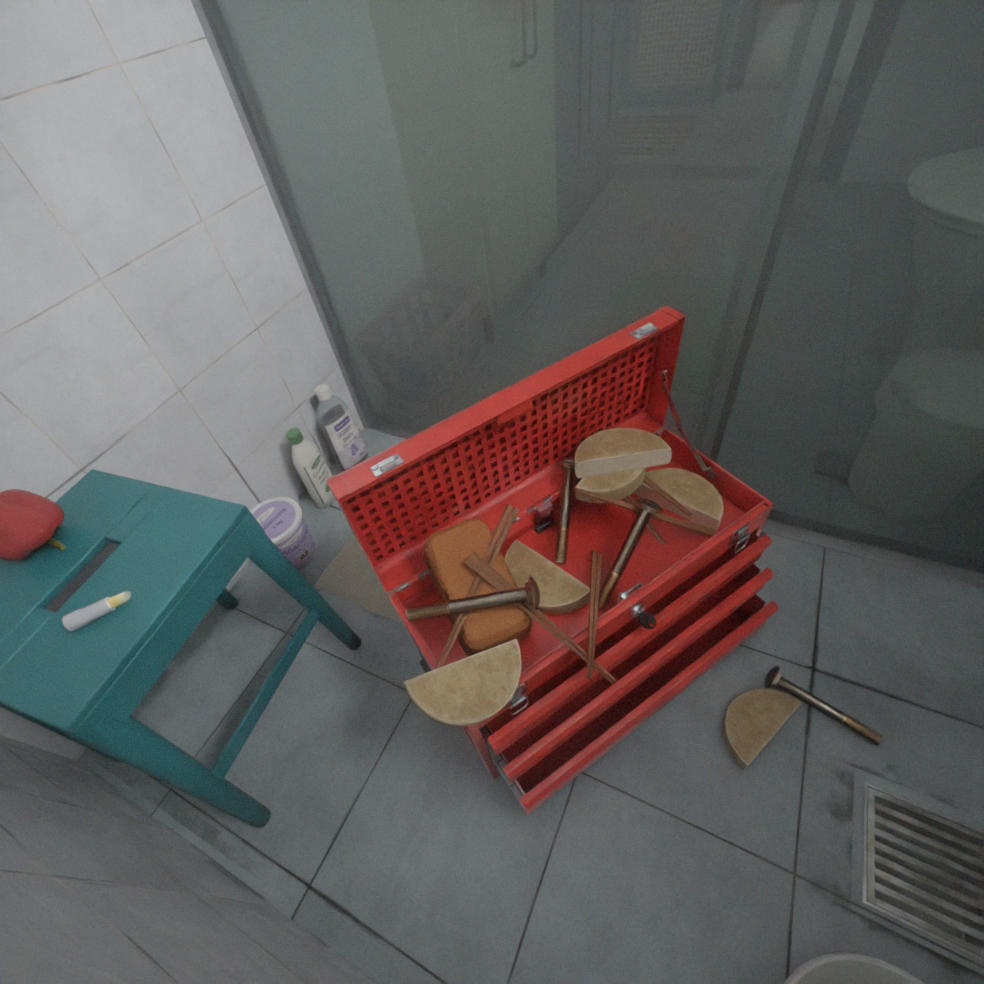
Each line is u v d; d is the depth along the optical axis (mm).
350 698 919
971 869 719
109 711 540
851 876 685
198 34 786
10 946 320
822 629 897
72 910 404
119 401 816
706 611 819
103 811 704
